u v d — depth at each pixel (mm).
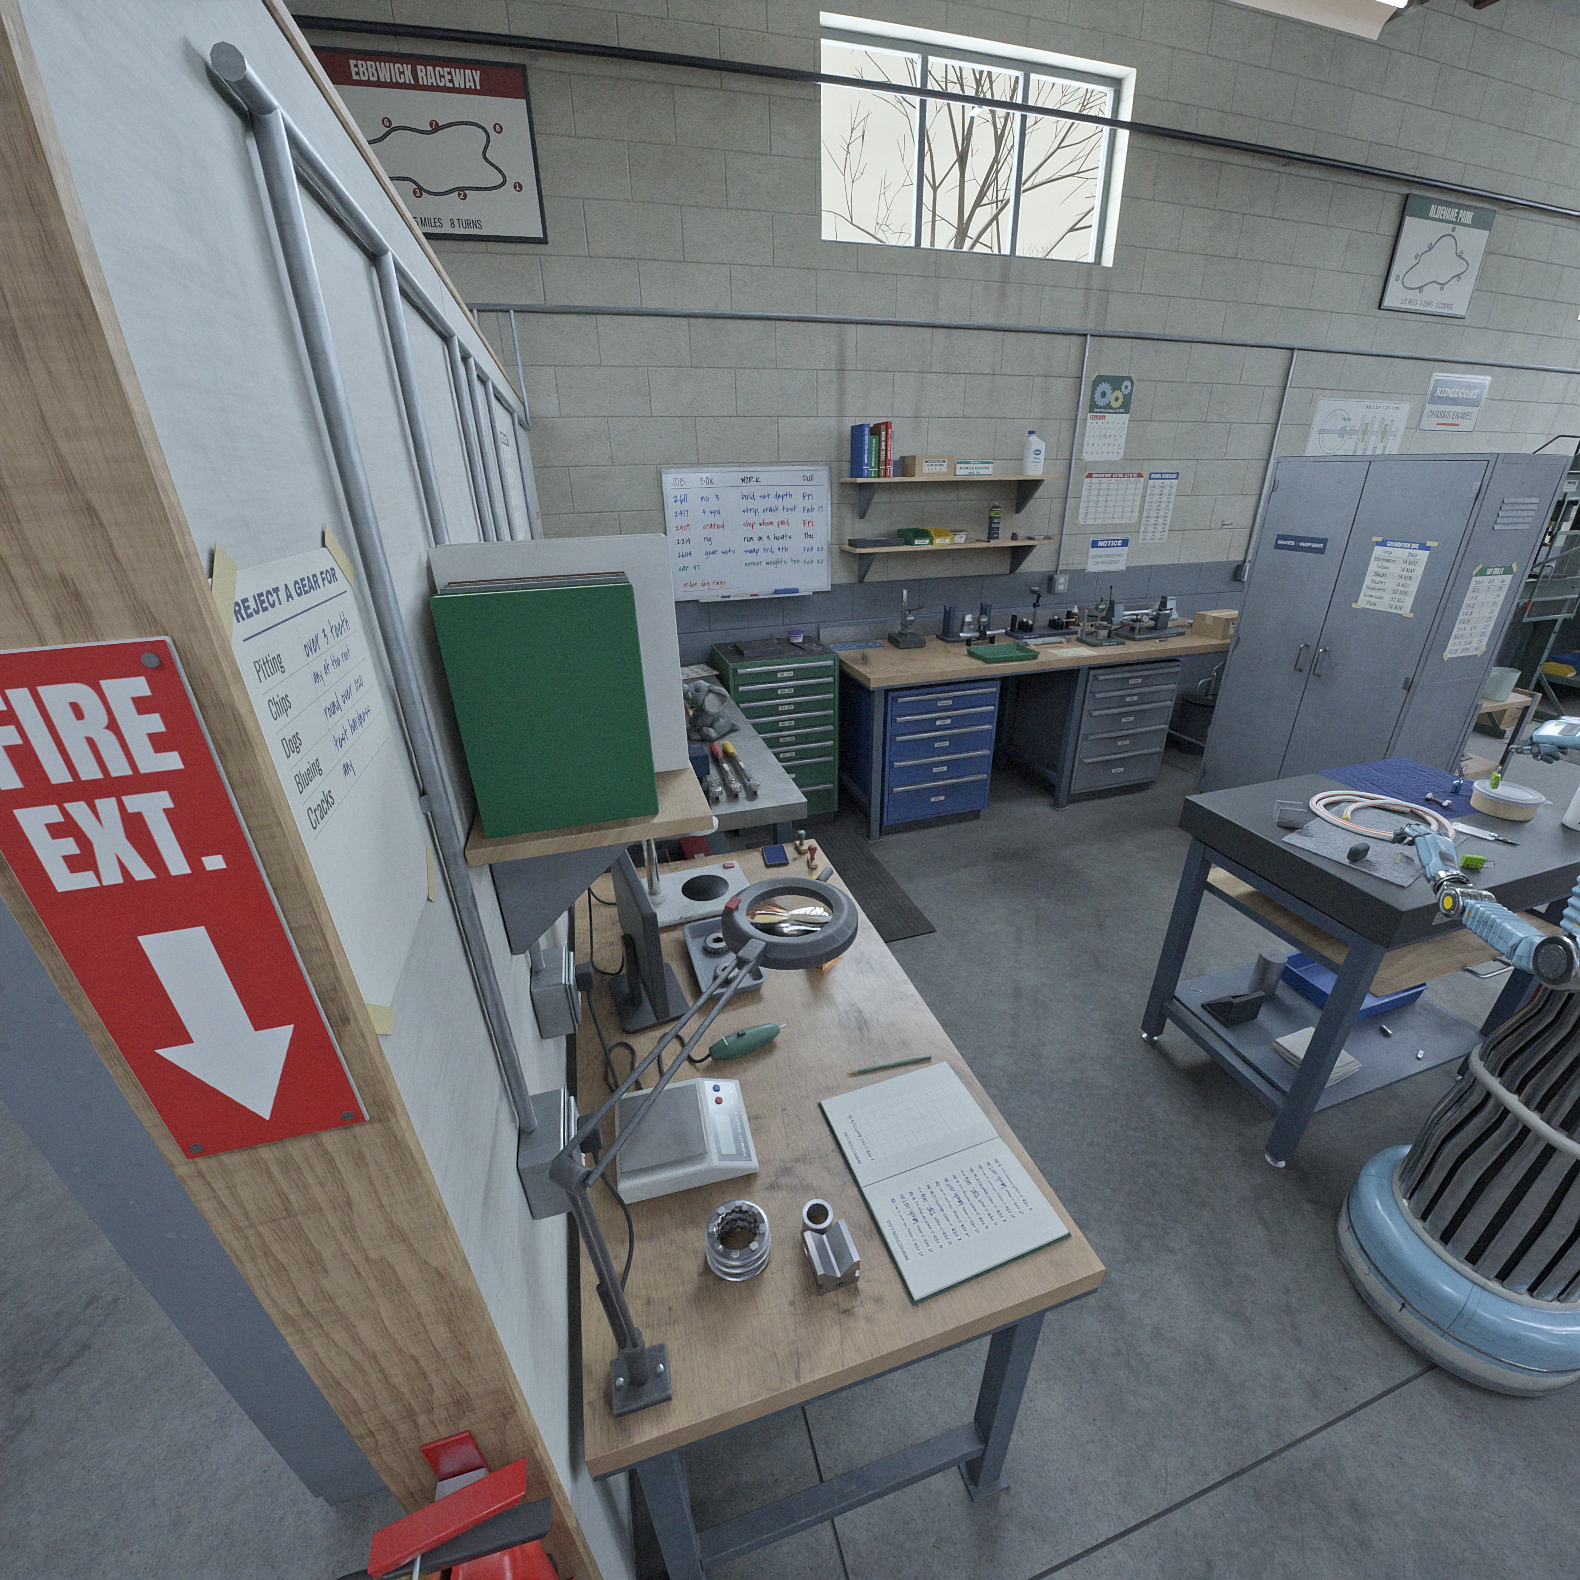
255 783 319
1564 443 4856
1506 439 4671
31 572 262
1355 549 2862
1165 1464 1274
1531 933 1163
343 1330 480
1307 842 1673
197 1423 1348
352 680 465
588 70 2551
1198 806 1895
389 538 609
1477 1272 1324
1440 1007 2107
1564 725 1446
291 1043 375
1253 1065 1917
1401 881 1503
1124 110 3184
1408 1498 1205
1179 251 3486
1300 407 4077
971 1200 998
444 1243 474
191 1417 1357
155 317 285
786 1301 888
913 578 3804
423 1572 452
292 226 418
